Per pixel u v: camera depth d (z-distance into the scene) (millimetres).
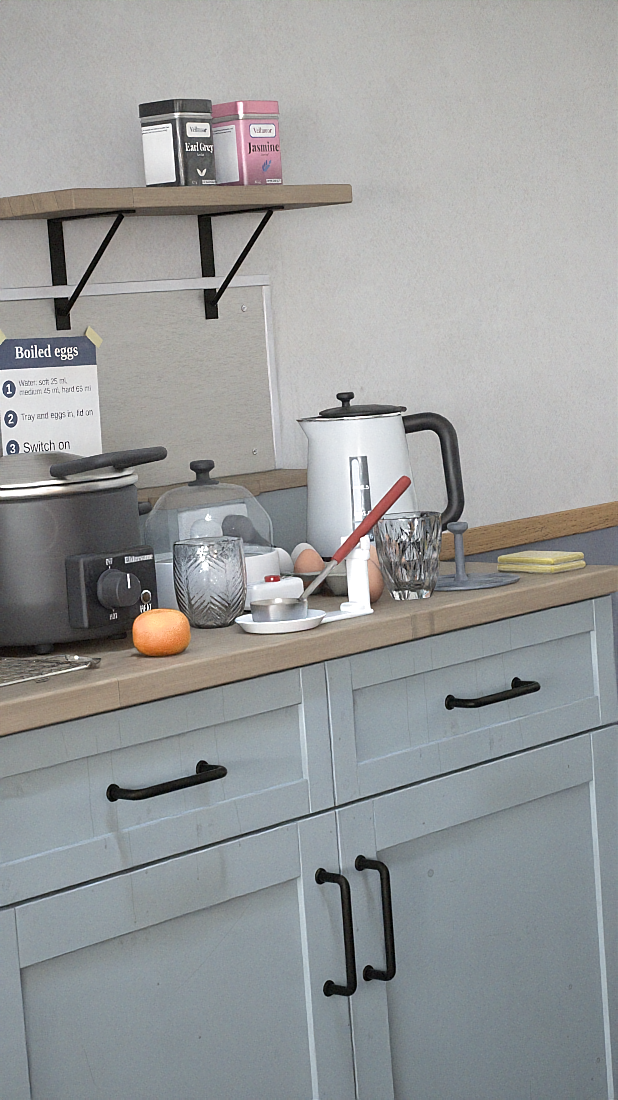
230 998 2572
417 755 2784
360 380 3555
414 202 3641
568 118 3925
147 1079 2483
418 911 2802
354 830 2704
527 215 3848
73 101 3129
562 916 3010
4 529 2584
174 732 2493
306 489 3317
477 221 3754
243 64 3362
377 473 3095
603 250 4003
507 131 3807
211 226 3312
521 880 2947
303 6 3451
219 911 2557
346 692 2690
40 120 3088
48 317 3098
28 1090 2353
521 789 2932
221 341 3333
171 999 2506
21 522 2581
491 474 3790
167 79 3254
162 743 2491
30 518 2581
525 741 2936
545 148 3881
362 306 3556
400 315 3621
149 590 2645
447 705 2819
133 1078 2468
